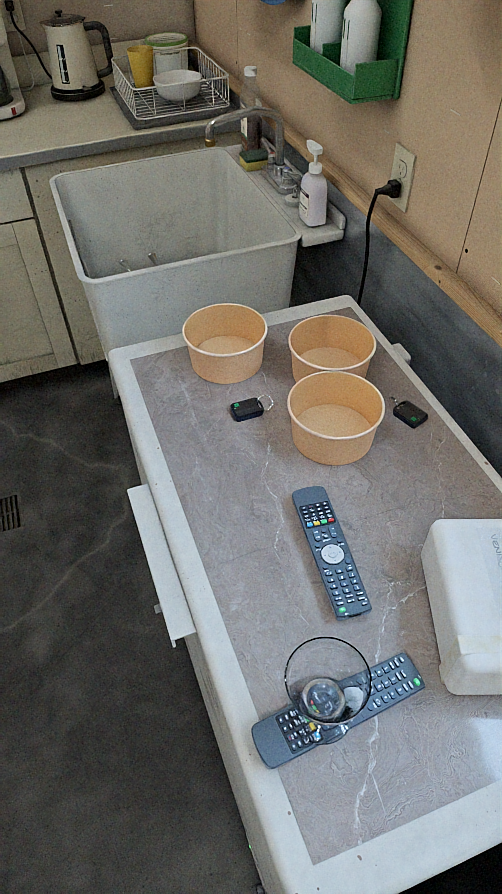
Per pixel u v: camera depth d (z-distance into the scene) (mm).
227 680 707
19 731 1469
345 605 746
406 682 680
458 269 1080
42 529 1874
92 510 1920
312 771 638
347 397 986
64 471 2031
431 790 622
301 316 1181
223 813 1344
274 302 1484
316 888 567
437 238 1114
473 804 613
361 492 888
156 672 1567
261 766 643
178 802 1360
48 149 1647
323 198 1347
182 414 1003
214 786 1382
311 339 1085
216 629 750
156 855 1290
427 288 1140
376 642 734
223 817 1339
